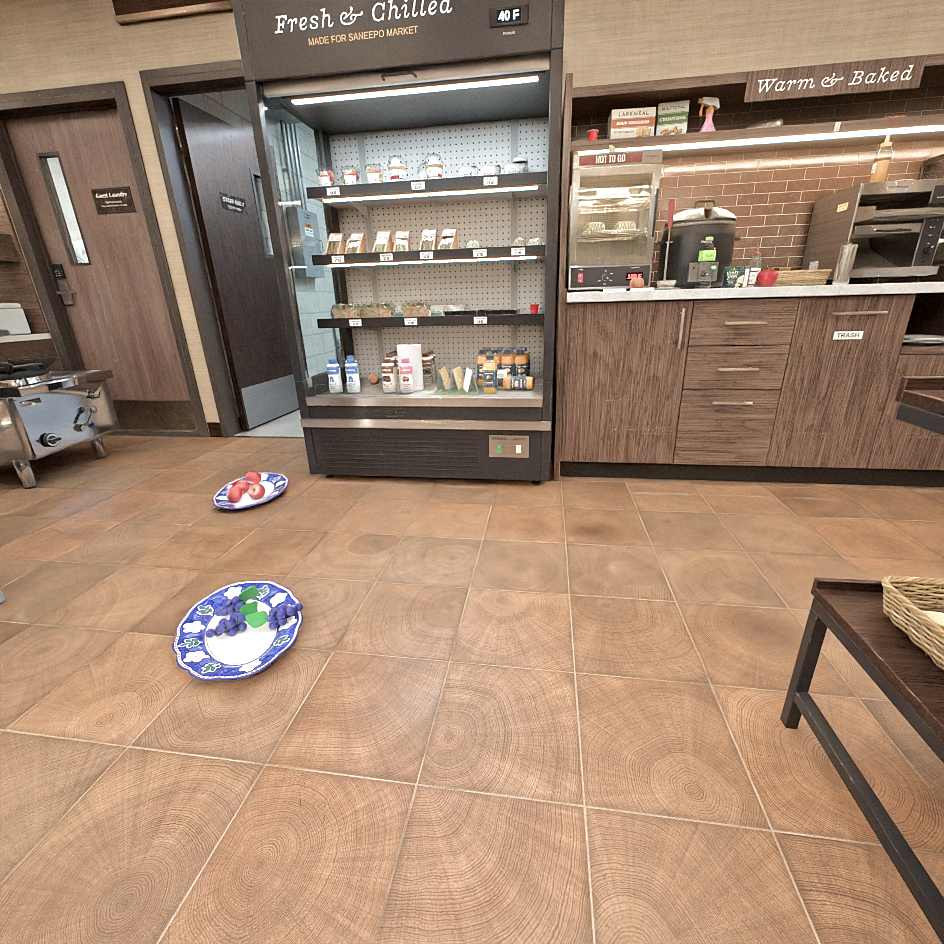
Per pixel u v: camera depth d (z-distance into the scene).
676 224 2.079
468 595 1.435
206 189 2.891
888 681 0.688
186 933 0.678
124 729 1.010
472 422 2.136
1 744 0.983
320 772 0.906
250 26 1.729
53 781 0.903
